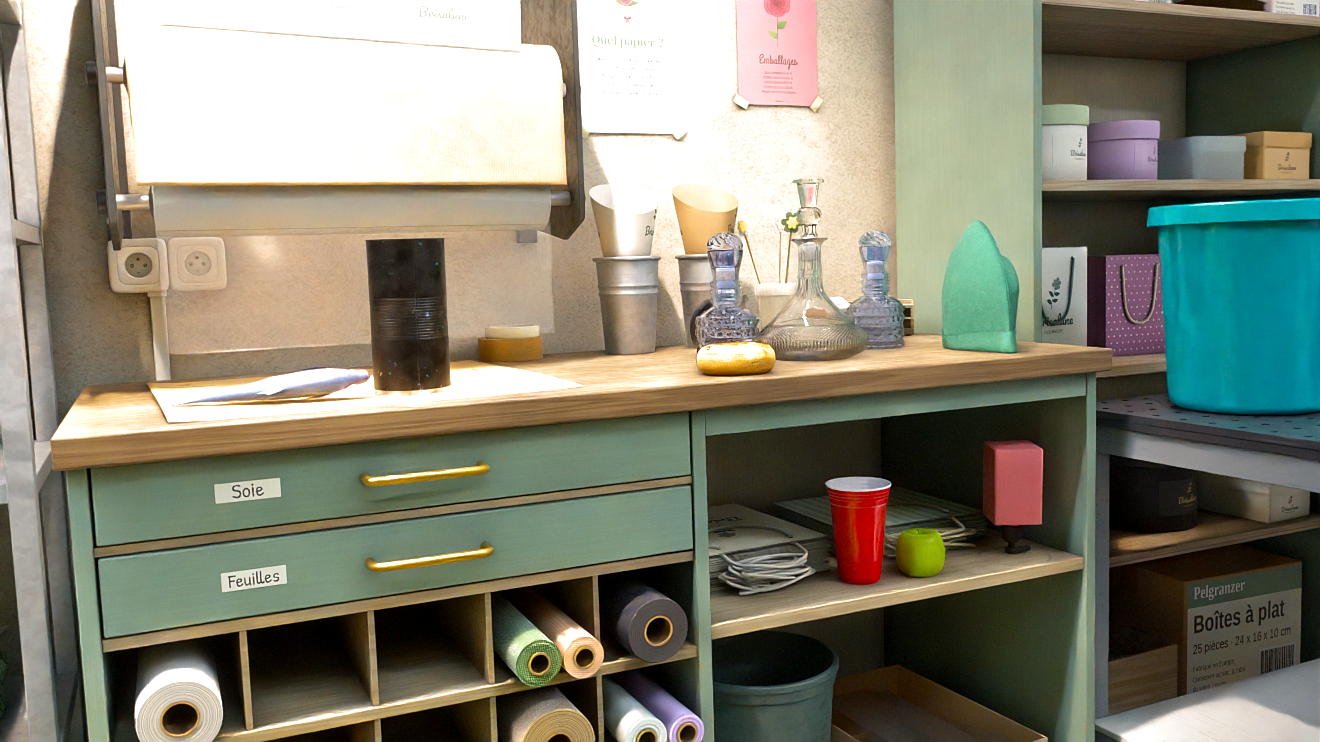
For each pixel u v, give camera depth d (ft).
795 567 5.639
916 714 7.147
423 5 5.279
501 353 6.157
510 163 5.481
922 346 6.271
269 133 5.015
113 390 5.316
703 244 6.538
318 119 5.098
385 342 4.671
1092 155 7.176
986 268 5.794
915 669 7.394
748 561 5.561
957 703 6.779
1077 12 6.586
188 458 3.992
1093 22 6.899
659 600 4.803
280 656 5.058
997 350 5.756
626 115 6.840
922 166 7.272
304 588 4.266
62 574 5.608
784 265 7.391
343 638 5.121
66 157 5.624
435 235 6.421
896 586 5.533
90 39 5.629
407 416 4.299
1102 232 8.317
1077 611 6.018
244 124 4.969
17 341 4.396
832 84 7.441
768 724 5.538
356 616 4.687
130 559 4.007
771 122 7.272
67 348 5.688
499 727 4.872
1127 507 7.457
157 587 4.051
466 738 5.087
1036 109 6.338
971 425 6.706
